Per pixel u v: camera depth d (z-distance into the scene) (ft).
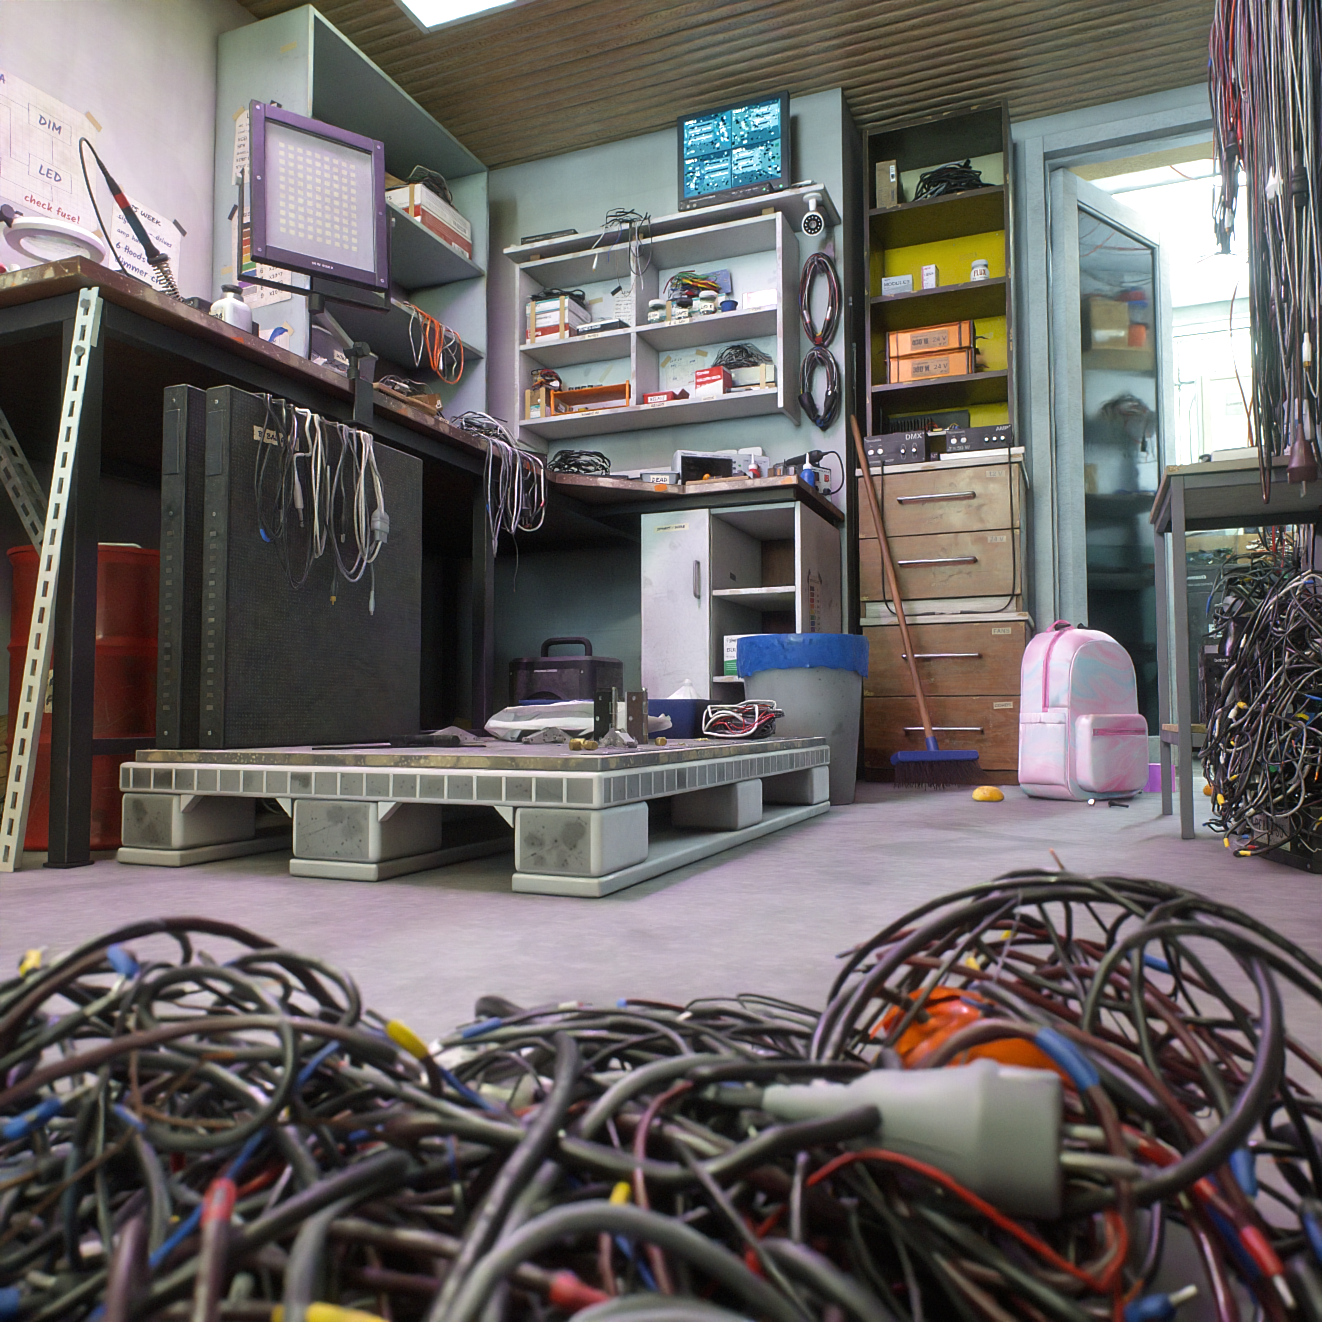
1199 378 17.884
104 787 5.460
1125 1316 0.935
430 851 4.759
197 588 5.133
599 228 12.299
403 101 10.555
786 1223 1.001
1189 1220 1.043
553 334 11.713
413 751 4.681
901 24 10.210
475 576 8.294
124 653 5.540
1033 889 1.288
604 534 11.673
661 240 11.183
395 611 6.319
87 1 8.352
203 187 9.427
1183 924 1.094
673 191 11.944
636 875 4.276
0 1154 1.386
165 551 5.099
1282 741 4.766
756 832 5.852
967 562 10.525
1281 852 4.836
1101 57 10.734
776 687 8.027
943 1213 0.907
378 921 3.541
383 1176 0.801
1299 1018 2.384
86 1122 0.875
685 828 5.660
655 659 9.754
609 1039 1.160
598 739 5.554
